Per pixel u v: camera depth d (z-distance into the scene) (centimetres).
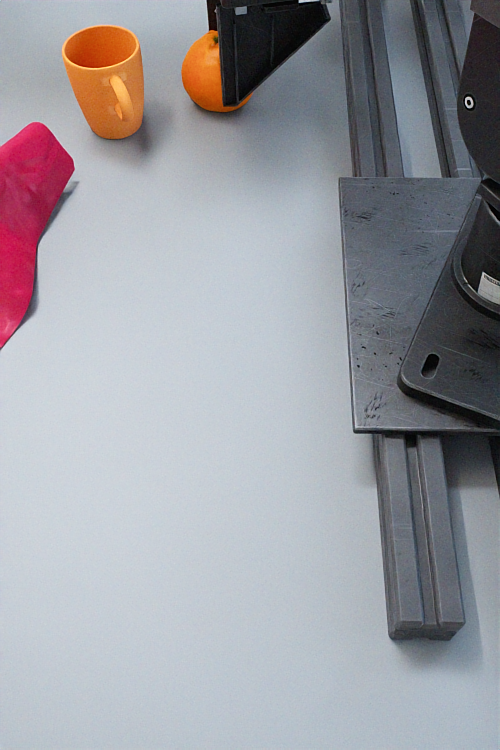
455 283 39.0
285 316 44.0
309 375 41.6
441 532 33.0
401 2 63.7
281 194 50.1
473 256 37.1
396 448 35.4
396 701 31.8
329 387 41.1
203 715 31.6
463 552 35.5
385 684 32.2
